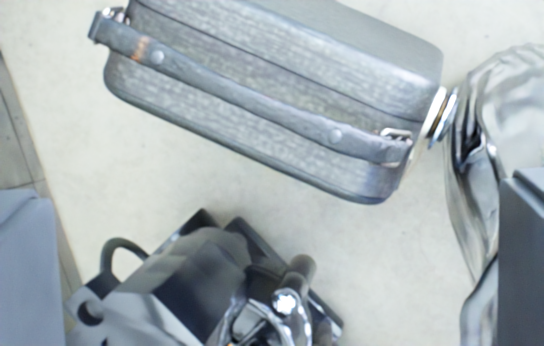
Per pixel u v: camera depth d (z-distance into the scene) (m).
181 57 0.214
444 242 0.353
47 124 0.363
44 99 0.361
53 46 0.357
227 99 0.213
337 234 0.357
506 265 0.109
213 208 0.361
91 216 0.368
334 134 0.212
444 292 0.356
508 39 0.336
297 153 0.232
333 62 0.227
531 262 0.098
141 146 0.360
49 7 0.354
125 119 0.359
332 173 0.232
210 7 0.228
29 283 0.095
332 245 0.358
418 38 0.327
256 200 0.358
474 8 0.335
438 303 0.357
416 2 0.337
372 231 0.355
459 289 0.355
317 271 0.361
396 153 0.223
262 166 0.356
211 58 0.231
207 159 0.358
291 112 0.212
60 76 0.359
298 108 0.213
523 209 0.100
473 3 0.335
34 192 0.104
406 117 0.231
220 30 0.229
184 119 0.235
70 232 0.370
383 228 0.354
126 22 0.234
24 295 0.093
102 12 0.221
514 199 0.104
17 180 1.368
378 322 0.362
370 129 0.229
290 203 0.357
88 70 0.357
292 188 0.356
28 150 1.357
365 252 0.357
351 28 0.266
